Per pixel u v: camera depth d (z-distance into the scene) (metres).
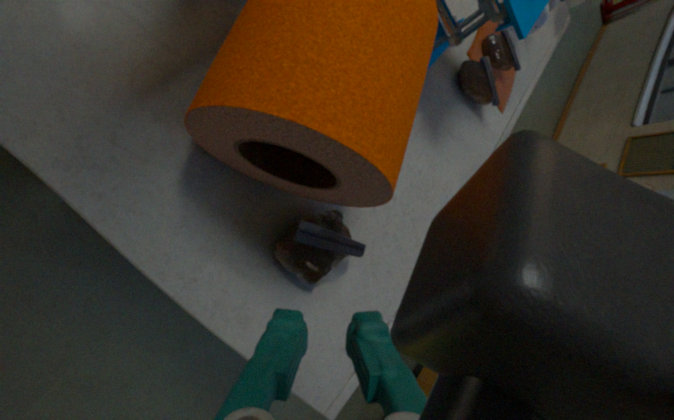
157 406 1.002
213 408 1.108
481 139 0.530
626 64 3.079
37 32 0.209
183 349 1.057
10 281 0.801
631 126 2.411
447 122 0.474
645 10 3.699
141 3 0.246
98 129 0.231
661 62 2.976
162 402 1.011
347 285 0.365
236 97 0.163
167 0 0.257
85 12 0.224
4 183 0.795
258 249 0.306
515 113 0.611
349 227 0.367
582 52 3.537
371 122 0.174
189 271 0.270
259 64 0.167
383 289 0.397
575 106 3.058
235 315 0.292
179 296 0.265
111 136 0.236
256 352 0.131
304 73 0.163
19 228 0.812
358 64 0.171
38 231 0.835
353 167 0.191
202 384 1.089
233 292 0.292
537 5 0.311
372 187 0.214
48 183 0.213
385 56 0.181
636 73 2.878
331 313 0.353
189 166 0.271
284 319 0.143
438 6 0.322
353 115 0.167
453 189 0.480
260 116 0.164
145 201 0.251
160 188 0.258
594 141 2.534
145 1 0.247
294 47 0.167
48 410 0.843
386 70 0.181
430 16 0.216
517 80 0.623
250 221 0.302
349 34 0.172
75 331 0.880
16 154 0.203
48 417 0.843
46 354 0.841
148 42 0.250
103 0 0.231
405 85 0.194
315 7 0.173
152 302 1.007
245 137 0.201
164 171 0.259
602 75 3.179
